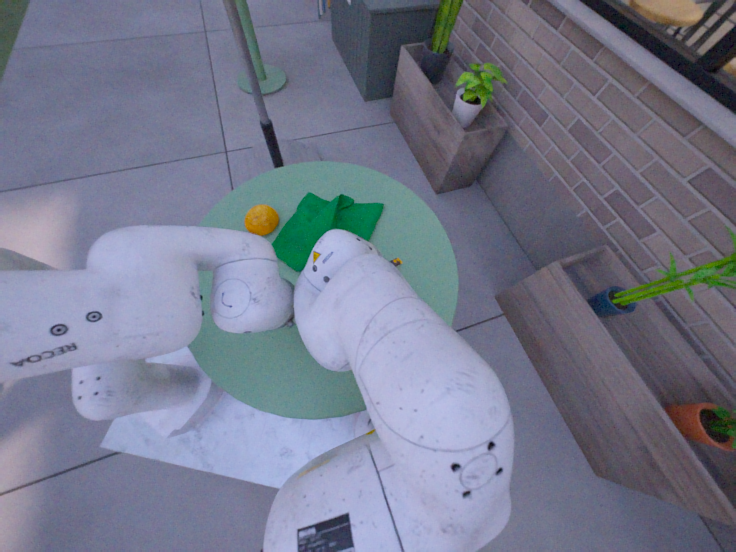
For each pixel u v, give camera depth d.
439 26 1.294
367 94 1.876
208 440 0.554
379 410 0.136
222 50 2.089
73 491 0.910
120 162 1.543
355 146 1.716
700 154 0.746
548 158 1.173
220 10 2.352
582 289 0.996
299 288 0.317
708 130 0.721
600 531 0.949
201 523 0.894
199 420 0.552
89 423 0.995
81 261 1.268
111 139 1.615
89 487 0.917
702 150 0.740
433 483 0.123
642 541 0.944
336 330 0.222
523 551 0.913
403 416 0.124
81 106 1.723
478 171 1.507
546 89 1.100
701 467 0.691
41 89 1.770
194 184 1.506
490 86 1.151
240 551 0.871
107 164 1.530
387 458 0.175
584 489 0.999
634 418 0.818
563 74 1.024
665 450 0.758
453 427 0.116
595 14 0.921
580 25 0.902
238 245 0.283
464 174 1.488
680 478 0.741
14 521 0.869
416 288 0.536
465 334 1.227
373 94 1.890
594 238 1.079
